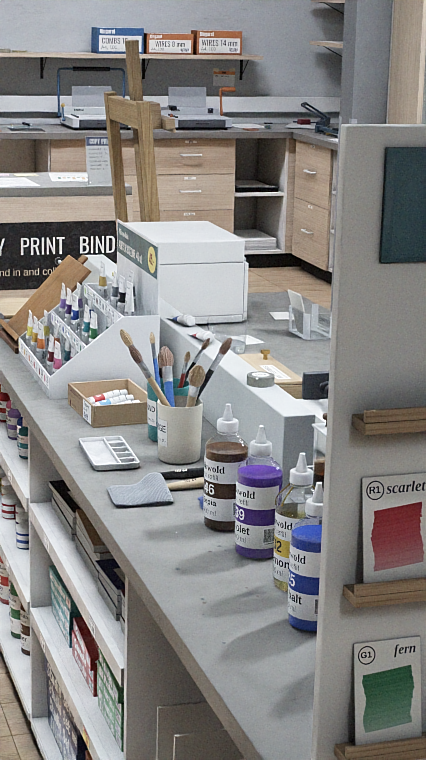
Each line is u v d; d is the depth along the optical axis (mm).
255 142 9957
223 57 9532
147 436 2840
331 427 1430
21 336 3410
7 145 9356
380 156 1370
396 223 1387
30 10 9302
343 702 1513
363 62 6680
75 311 3257
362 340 1413
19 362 3379
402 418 1410
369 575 1460
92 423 2889
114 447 2723
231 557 2239
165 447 2670
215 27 9691
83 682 2944
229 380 2800
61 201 6428
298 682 1835
